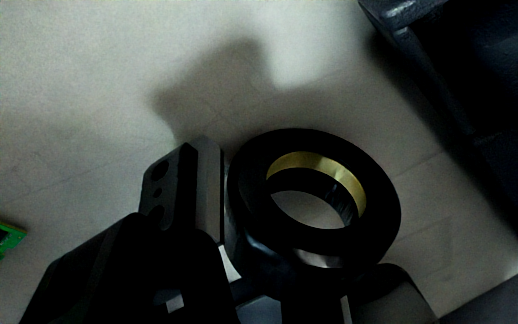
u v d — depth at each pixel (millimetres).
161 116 170
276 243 153
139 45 153
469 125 175
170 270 122
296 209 221
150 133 173
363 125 202
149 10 147
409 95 200
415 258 276
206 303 119
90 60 151
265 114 183
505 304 339
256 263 165
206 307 118
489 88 146
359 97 192
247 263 169
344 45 175
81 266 113
